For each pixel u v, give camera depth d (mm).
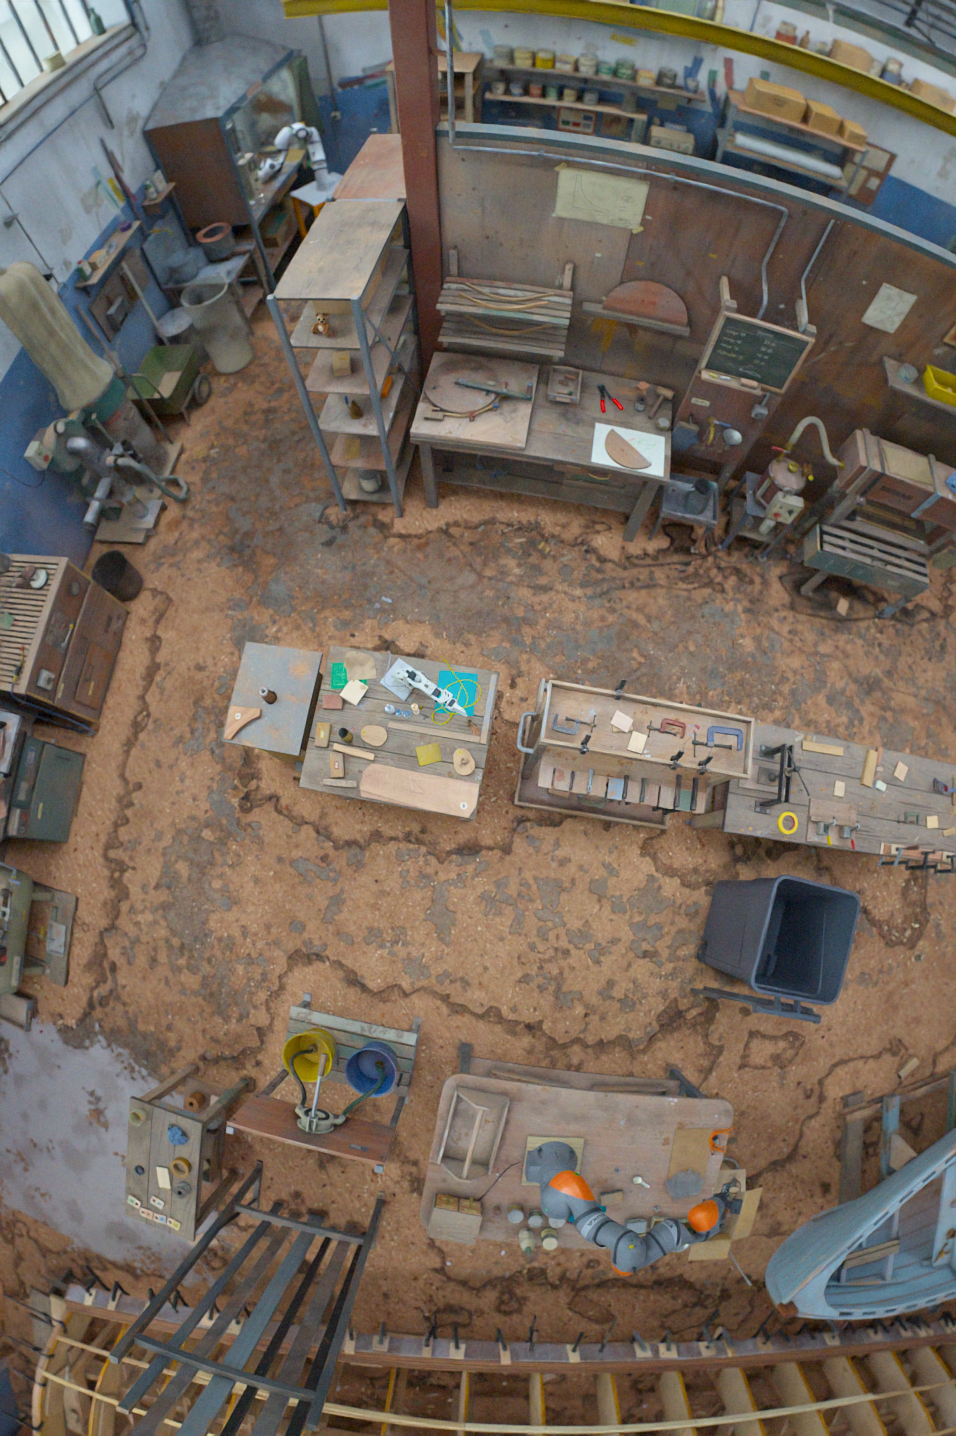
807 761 2963
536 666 3888
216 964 3532
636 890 3626
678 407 3563
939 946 3517
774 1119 3323
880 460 2883
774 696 3855
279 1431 2246
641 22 1967
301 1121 2465
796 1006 2696
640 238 2388
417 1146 3315
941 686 3878
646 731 2469
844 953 2729
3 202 2056
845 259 2125
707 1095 3370
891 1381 2134
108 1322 2931
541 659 3897
